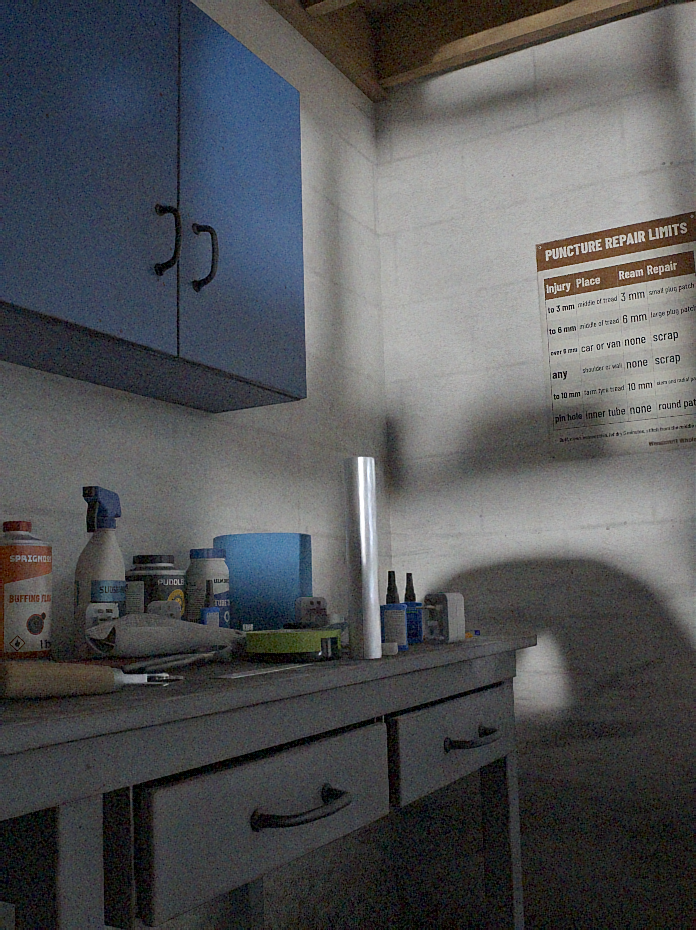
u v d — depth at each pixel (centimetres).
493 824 148.5
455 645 132.4
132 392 167.5
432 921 238.0
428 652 119.4
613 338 230.6
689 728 212.1
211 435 188.6
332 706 101.2
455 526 246.9
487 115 254.9
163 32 148.9
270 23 224.7
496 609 238.7
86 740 69.2
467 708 131.5
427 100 265.0
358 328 250.8
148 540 168.8
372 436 252.0
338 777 98.6
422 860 241.3
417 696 120.2
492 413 245.0
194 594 155.2
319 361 230.4
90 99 132.3
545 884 224.6
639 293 228.4
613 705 221.4
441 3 257.2
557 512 233.4
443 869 238.2
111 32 137.5
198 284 149.9
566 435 234.0
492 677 144.5
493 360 246.4
